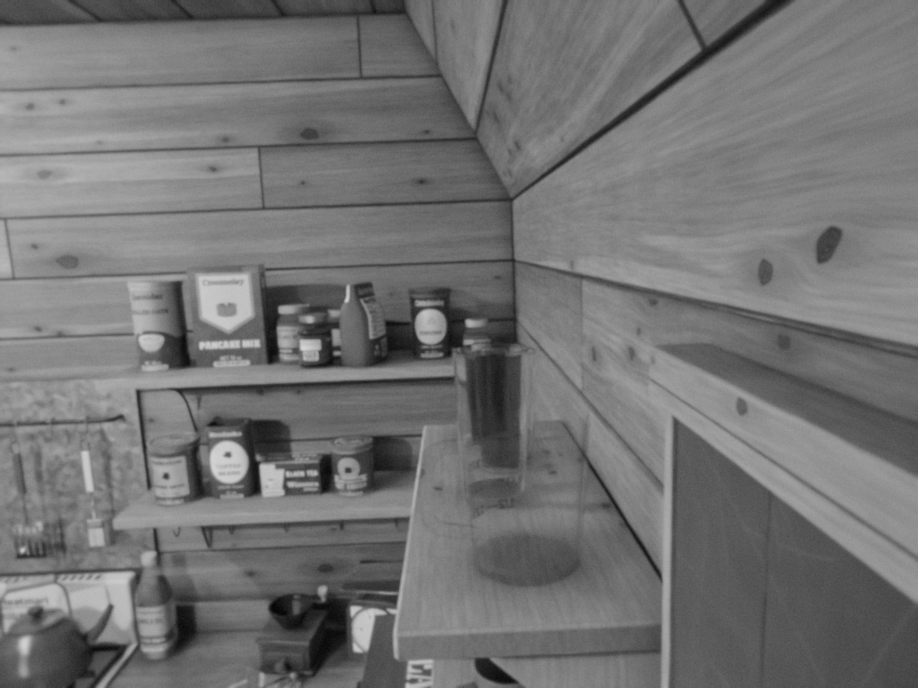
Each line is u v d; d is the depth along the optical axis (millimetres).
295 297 1510
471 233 1494
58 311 1505
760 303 305
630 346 534
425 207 1482
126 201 1467
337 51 1423
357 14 1418
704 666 334
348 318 1317
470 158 1465
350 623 1471
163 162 1454
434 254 1500
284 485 1439
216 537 1604
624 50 451
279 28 1413
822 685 223
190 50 1417
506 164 1262
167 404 1547
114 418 1500
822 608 221
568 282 809
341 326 1327
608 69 498
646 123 465
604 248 611
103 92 1427
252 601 1612
